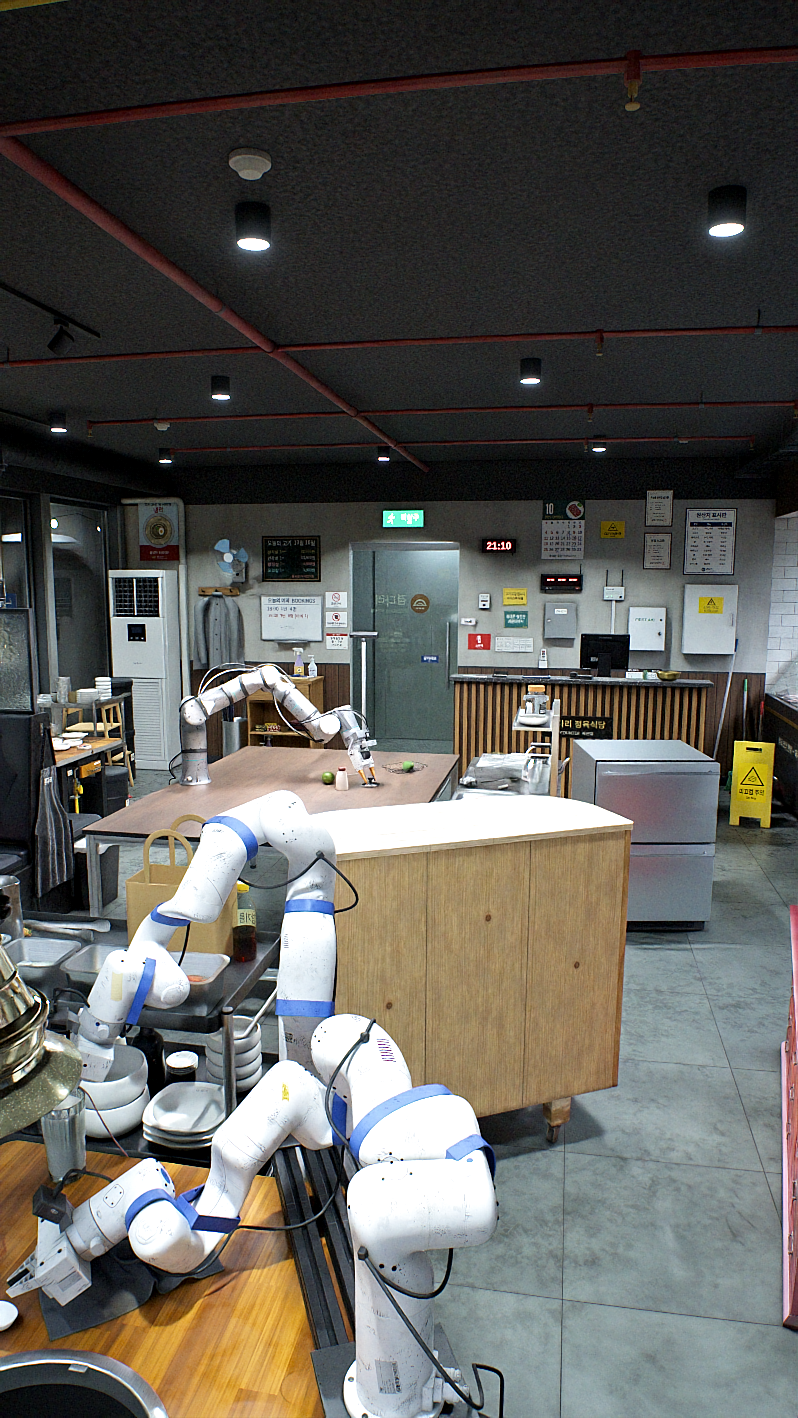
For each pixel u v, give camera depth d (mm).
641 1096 3032
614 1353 1990
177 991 1514
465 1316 2100
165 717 8163
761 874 5363
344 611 8108
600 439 6047
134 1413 1112
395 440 6281
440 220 2539
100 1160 1577
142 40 1657
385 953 2442
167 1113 1969
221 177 2258
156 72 1769
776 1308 2110
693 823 4327
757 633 7477
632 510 7512
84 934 2200
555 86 1822
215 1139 1279
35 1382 1151
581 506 7581
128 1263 1251
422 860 2438
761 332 3339
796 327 3309
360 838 2489
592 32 1630
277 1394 1111
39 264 2879
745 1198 2510
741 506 7346
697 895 4385
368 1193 992
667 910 4397
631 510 7514
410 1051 2516
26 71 1753
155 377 4545
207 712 4270
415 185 2309
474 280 3059
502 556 7772
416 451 7191
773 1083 3103
